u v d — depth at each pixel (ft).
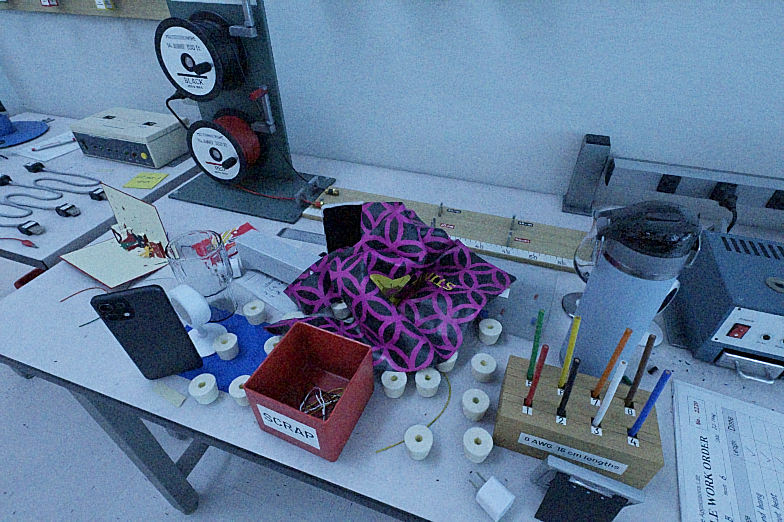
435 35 2.743
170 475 3.375
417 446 1.512
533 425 1.438
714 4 2.194
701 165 2.680
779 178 2.438
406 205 2.920
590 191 2.835
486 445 1.515
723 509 1.416
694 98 2.474
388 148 3.376
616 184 2.609
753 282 1.764
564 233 2.649
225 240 2.634
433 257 2.088
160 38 2.503
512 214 2.899
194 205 2.999
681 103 2.512
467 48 2.726
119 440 2.874
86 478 4.054
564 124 2.809
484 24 2.609
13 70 4.304
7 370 5.050
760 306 1.651
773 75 2.288
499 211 2.930
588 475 1.185
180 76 2.623
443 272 2.171
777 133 2.442
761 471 1.516
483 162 3.173
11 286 6.241
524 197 3.083
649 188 2.556
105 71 3.892
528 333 2.044
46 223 2.817
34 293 2.274
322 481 1.503
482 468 1.532
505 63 2.704
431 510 1.421
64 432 4.425
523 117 2.872
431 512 1.417
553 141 2.902
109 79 3.936
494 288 2.073
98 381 1.830
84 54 3.853
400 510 1.425
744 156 2.569
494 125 2.973
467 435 1.545
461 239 2.597
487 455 1.532
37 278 2.371
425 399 1.758
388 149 3.382
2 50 4.181
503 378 1.754
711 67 2.358
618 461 1.399
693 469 1.522
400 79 3.000
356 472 1.521
